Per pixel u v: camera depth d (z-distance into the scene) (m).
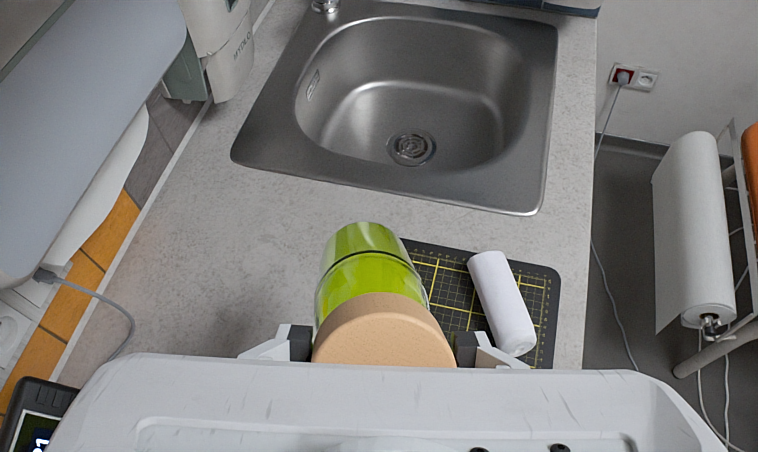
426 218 0.679
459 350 0.217
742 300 1.510
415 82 1.011
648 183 1.760
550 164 0.718
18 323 0.502
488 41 0.885
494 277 0.577
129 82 0.439
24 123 0.339
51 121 0.363
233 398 0.158
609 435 0.150
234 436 0.144
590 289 1.558
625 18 1.419
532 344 0.553
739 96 1.518
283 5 0.946
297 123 0.780
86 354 0.596
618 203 1.721
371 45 0.950
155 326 0.613
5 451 0.395
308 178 0.722
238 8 0.634
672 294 1.162
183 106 0.750
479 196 0.691
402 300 0.222
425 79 1.003
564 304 0.606
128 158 0.538
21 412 0.414
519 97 0.831
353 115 0.984
